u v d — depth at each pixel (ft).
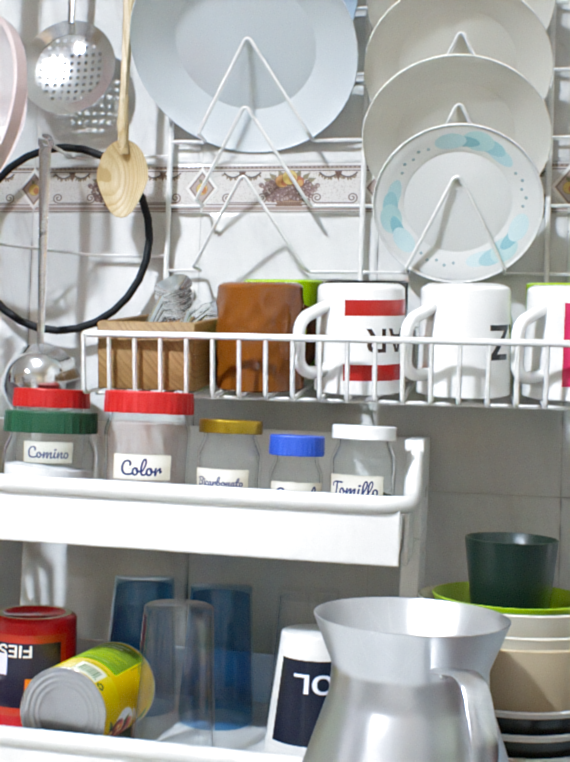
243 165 3.818
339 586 3.708
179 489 2.647
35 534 2.728
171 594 3.814
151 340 3.007
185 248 3.846
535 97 3.318
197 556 3.801
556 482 3.589
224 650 3.413
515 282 3.634
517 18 3.334
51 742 2.682
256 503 2.613
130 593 3.841
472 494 3.637
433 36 3.441
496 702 2.463
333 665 2.202
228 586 3.778
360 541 2.580
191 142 3.809
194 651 3.426
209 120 3.767
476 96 3.383
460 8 3.360
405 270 3.564
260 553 2.623
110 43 3.778
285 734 2.685
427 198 3.462
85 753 2.686
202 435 3.444
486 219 3.467
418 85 3.374
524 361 2.977
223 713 3.247
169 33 3.570
